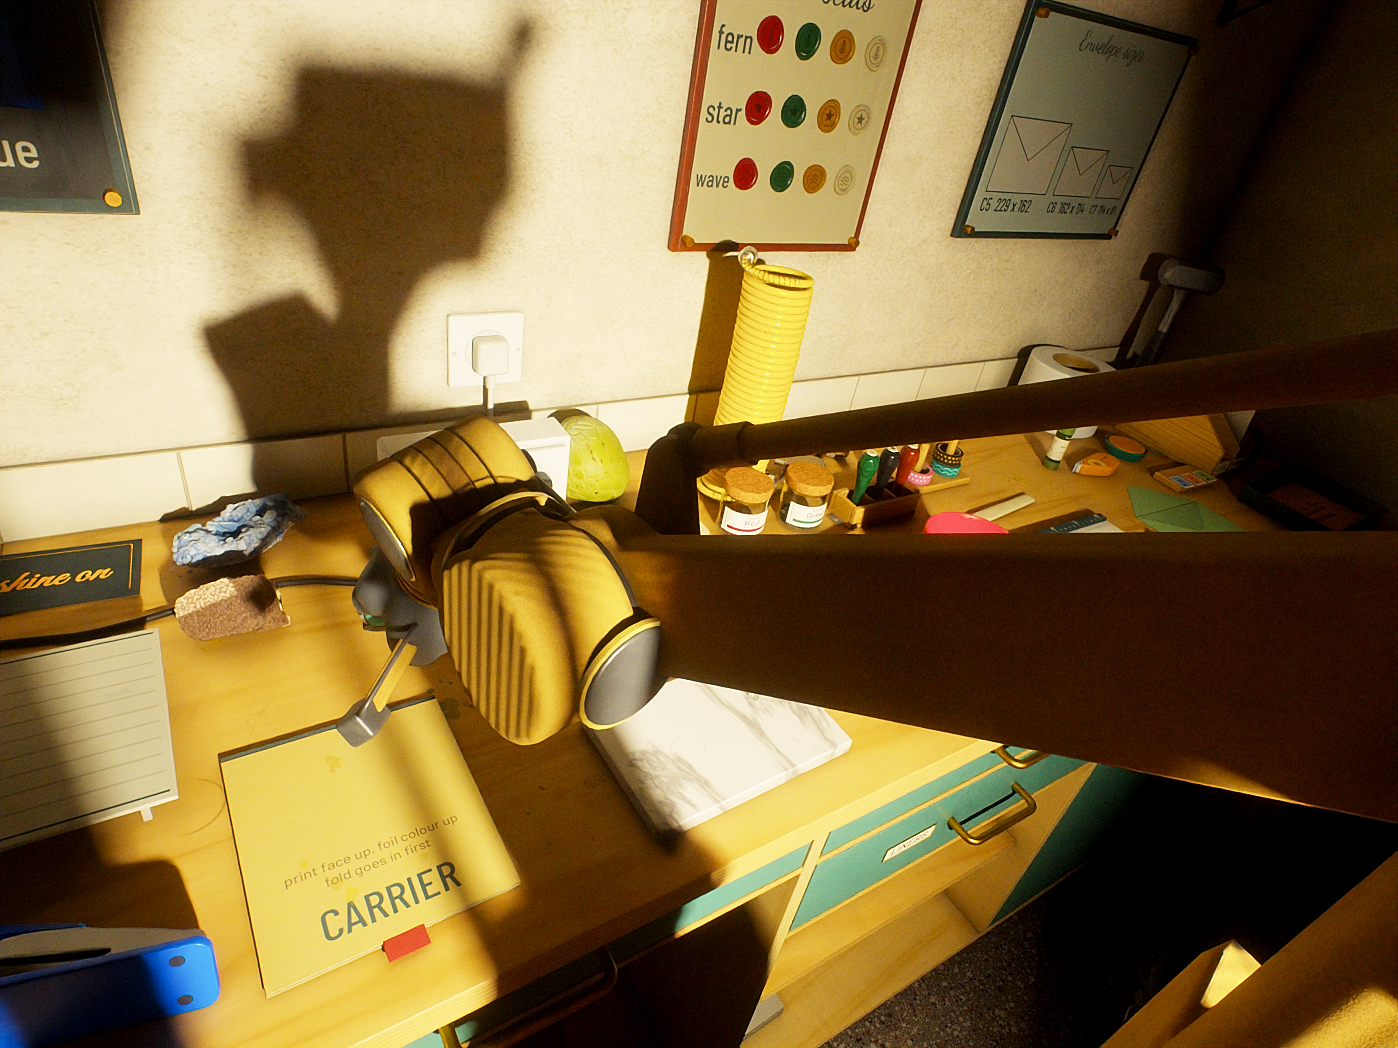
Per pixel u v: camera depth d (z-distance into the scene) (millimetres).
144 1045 443
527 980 529
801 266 1072
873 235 1110
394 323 826
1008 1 1013
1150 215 1436
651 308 982
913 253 1171
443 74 726
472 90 745
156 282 697
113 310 691
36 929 458
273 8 637
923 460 1121
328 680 674
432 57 714
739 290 1039
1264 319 1541
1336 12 1371
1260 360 194
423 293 825
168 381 744
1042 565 195
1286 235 1487
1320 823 1972
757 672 285
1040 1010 1465
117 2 589
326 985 483
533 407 971
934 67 1008
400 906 525
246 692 650
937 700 230
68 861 517
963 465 1224
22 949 447
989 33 1024
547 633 295
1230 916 1704
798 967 1089
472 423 392
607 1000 1240
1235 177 1515
